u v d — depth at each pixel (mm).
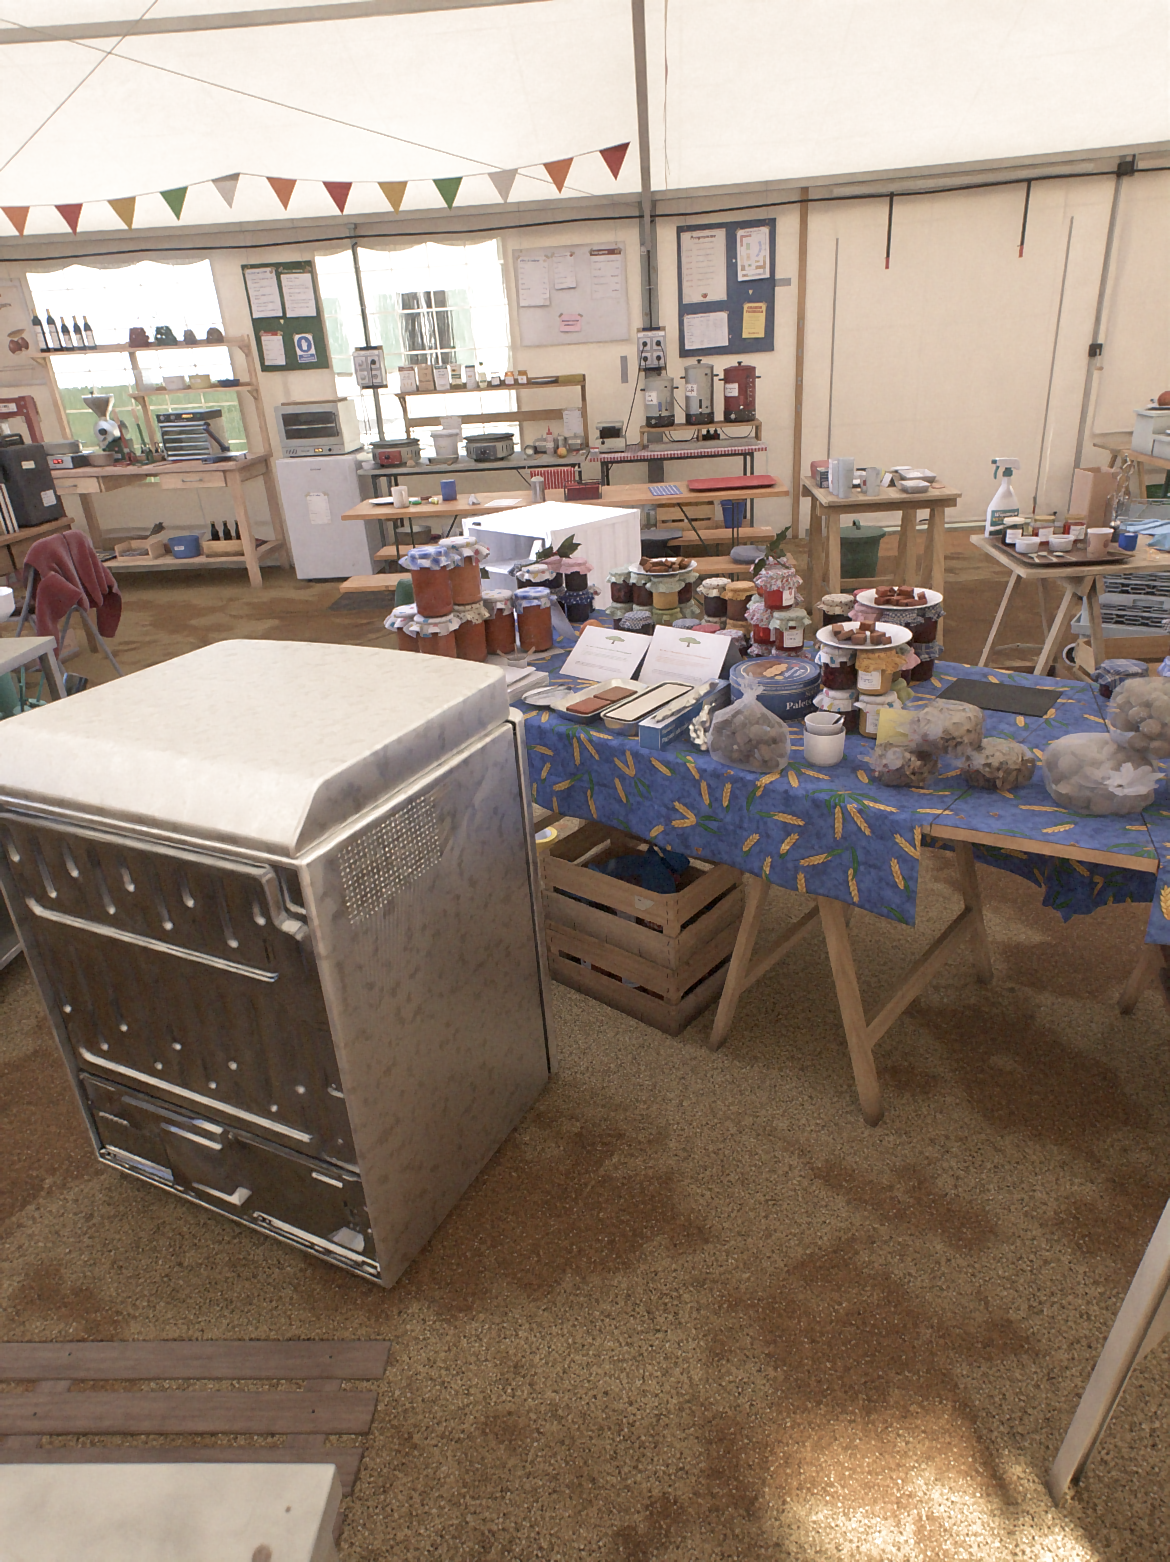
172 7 4754
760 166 6390
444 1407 1579
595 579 3764
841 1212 1865
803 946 2651
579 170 6334
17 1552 667
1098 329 6800
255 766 1472
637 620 2567
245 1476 697
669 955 2256
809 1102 2127
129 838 1577
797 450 7244
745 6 4872
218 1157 1811
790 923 2755
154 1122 1886
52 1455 1561
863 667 1904
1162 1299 1213
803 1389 1569
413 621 2472
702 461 7347
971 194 6566
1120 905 2739
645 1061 2276
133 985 1742
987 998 2408
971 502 7346
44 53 5041
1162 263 6658
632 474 7405
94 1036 1867
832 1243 1805
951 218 6626
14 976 2769
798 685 2029
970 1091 2129
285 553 7622
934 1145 1999
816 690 2073
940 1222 1833
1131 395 6986
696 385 6668
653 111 5728
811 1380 1581
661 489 5043
